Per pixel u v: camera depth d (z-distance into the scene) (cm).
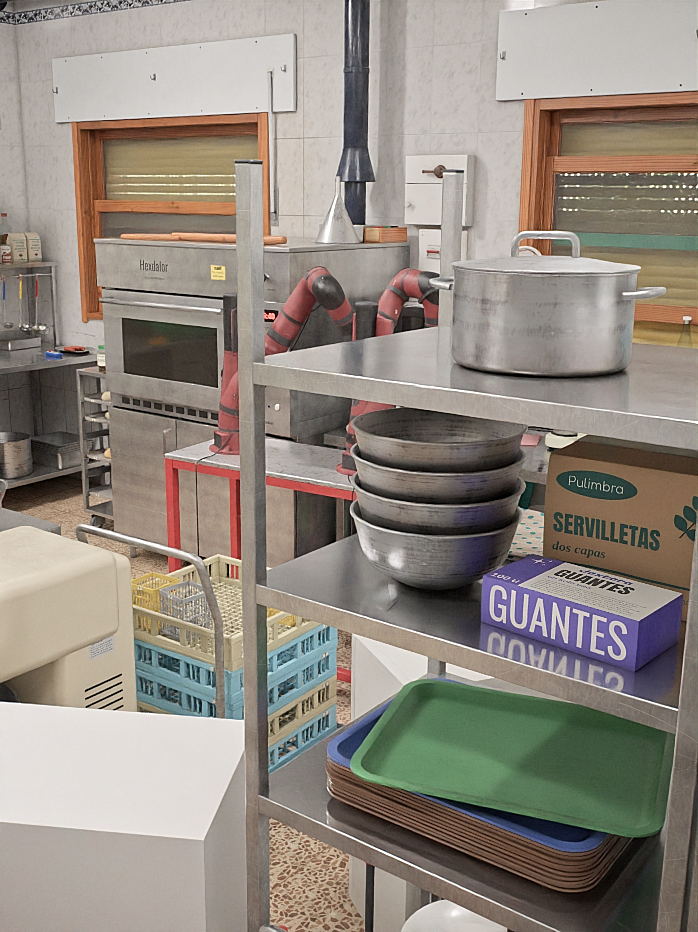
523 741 157.8
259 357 142.5
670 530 136.0
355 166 482.1
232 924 183.4
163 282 471.9
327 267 446.5
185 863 162.0
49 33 619.6
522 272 128.1
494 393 120.8
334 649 328.9
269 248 430.3
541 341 129.8
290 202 535.9
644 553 138.7
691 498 133.7
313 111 516.3
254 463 145.2
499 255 470.4
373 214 506.8
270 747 308.0
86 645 256.9
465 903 137.6
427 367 138.6
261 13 523.7
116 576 261.4
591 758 153.2
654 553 137.9
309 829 152.7
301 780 162.1
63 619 249.0
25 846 165.1
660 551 137.4
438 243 481.5
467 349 136.1
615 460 139.9
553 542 145.9
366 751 150.8
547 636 130.3
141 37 575.8
